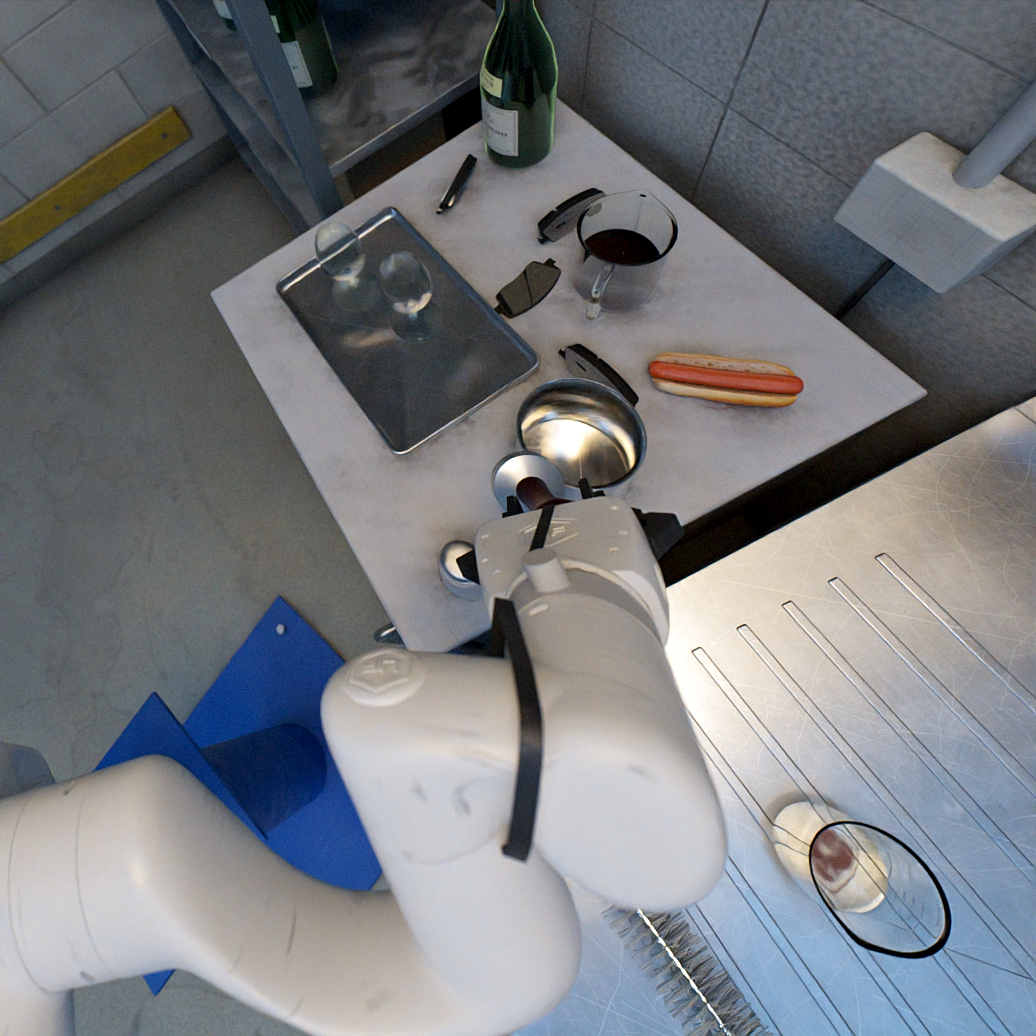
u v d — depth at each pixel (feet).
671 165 2.991
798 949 1.766
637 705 0.906
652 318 2.649
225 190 7.465
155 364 6.816
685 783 0.829
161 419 6.509
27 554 6.438
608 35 2.866
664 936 1.868
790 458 2.289
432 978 0.987
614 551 1.299
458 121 4.708
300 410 3.057
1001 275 1.927
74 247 7.670
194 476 6.113
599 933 1.919
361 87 3.550
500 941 0.922
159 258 7.410
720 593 2.139
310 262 3.319
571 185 3.019
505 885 0.932
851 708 1.917
